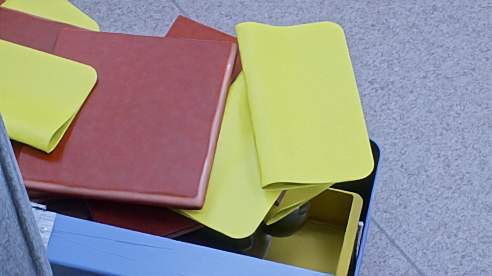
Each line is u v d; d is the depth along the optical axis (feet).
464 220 4.227
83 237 2.867
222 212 3.089
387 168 4.334
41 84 3.285
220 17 4.678
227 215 3.081
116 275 2.837
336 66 3.275
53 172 3.137
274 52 3.290
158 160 3.128
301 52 3.306
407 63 4.575
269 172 3.071
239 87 3.263
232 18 4.677
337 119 3.187
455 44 4.624
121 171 3.120
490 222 4.224
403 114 4.455
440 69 4.562
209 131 3.162
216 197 3.117
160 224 3.210
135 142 3.164
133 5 4.705
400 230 4.204
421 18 4.687
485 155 4.366
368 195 4.023
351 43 4.620
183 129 3.172
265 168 3.081
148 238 2.859
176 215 3.225
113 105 3.232
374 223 4.218
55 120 3.184
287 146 3.122
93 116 3.219
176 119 3.190
